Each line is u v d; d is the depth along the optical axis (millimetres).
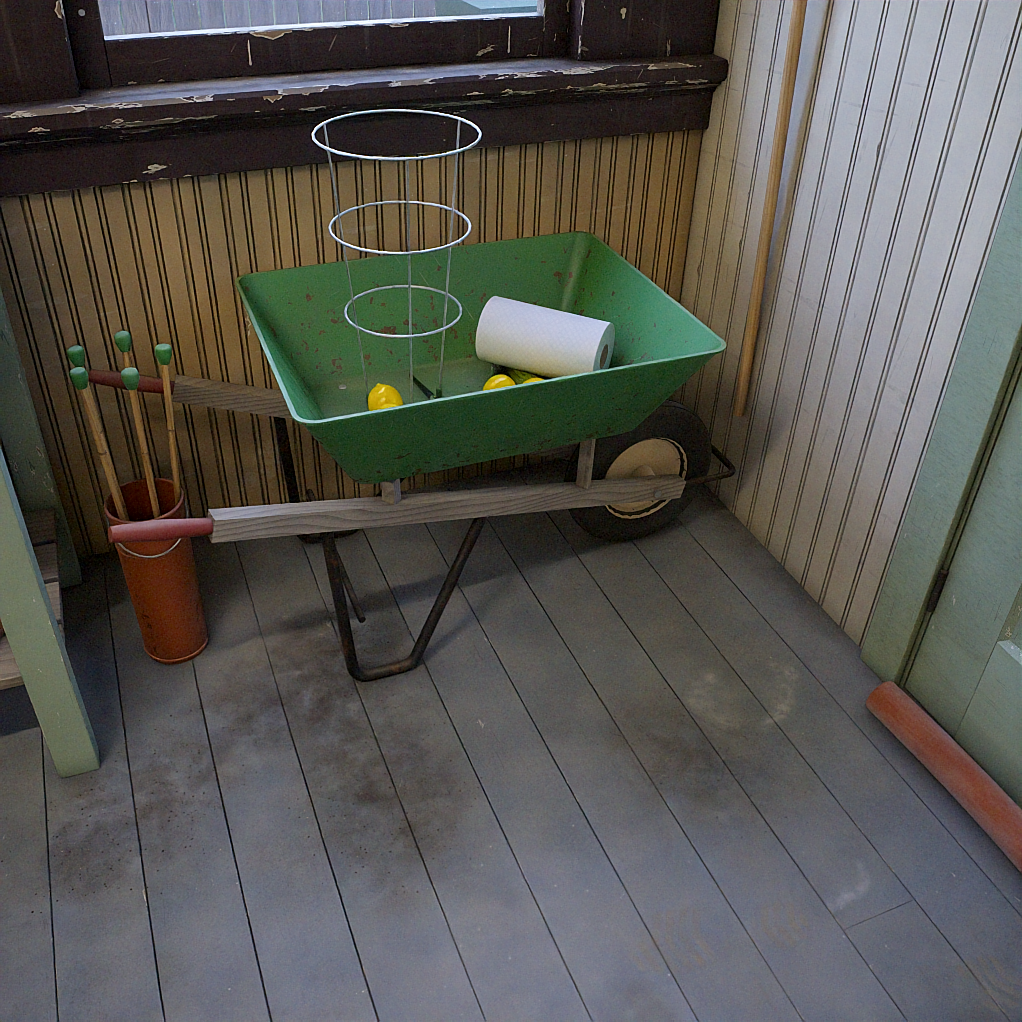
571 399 1620
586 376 1561
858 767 1710
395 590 2043
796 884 1523
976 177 1455
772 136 1877
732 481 2265
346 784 1650
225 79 1717
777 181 1844
